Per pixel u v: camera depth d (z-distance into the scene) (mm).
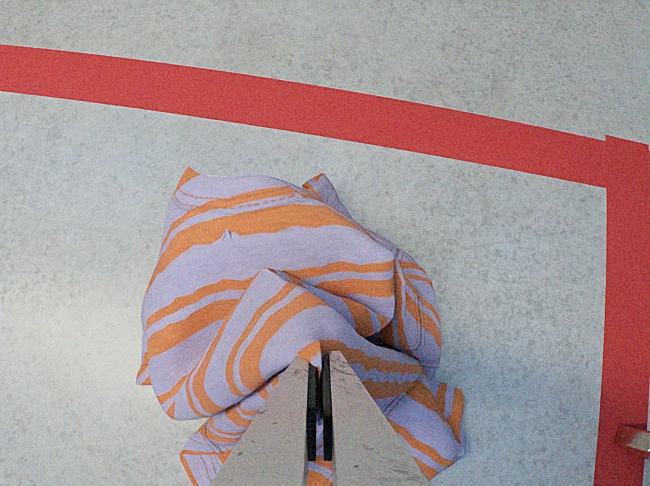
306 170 320
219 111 325
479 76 346
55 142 313
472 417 292
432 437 267
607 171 336
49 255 296
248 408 196
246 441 92
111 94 323
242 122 325
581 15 368
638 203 333
